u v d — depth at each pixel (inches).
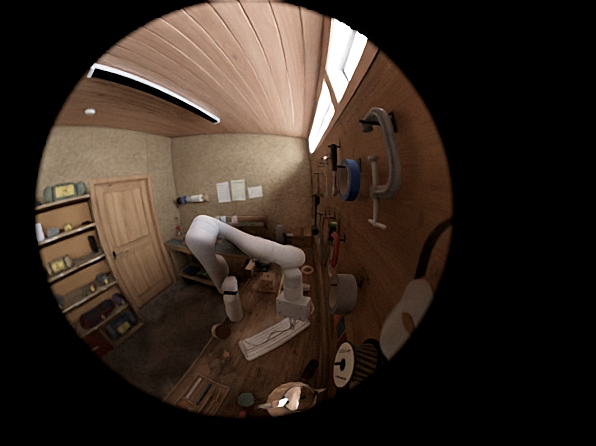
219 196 85.43
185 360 33.04
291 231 73.51
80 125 29.11
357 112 8.50
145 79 18.37
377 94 4.65
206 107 39.55
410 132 3.17
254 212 79.28
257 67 17.82
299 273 16.96
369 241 9.55
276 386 10.25
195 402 6.80
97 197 46.43
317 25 5.42
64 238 26.78
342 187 13.14
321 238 28.76
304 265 45.77
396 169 4.07
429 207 2.73
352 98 9.24
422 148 2.64
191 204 95.94
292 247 16.59
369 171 9.13
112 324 34.08
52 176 20.62
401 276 4.35
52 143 16.95
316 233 38.03
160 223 85.13
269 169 70.80
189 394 8.07
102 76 9.49
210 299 73.85
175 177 96.93
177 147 90.63
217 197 86.32
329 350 13.33
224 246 75.05
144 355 29.76
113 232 55.30
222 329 21.71
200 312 63.08
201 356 17.07
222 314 61.85
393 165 4.22
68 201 25.99
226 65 17.76
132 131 60.67
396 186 4.30
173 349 37.54
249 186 77.00
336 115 15.39
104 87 14.70
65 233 23.26
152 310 60.02
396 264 5.14
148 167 75.68
